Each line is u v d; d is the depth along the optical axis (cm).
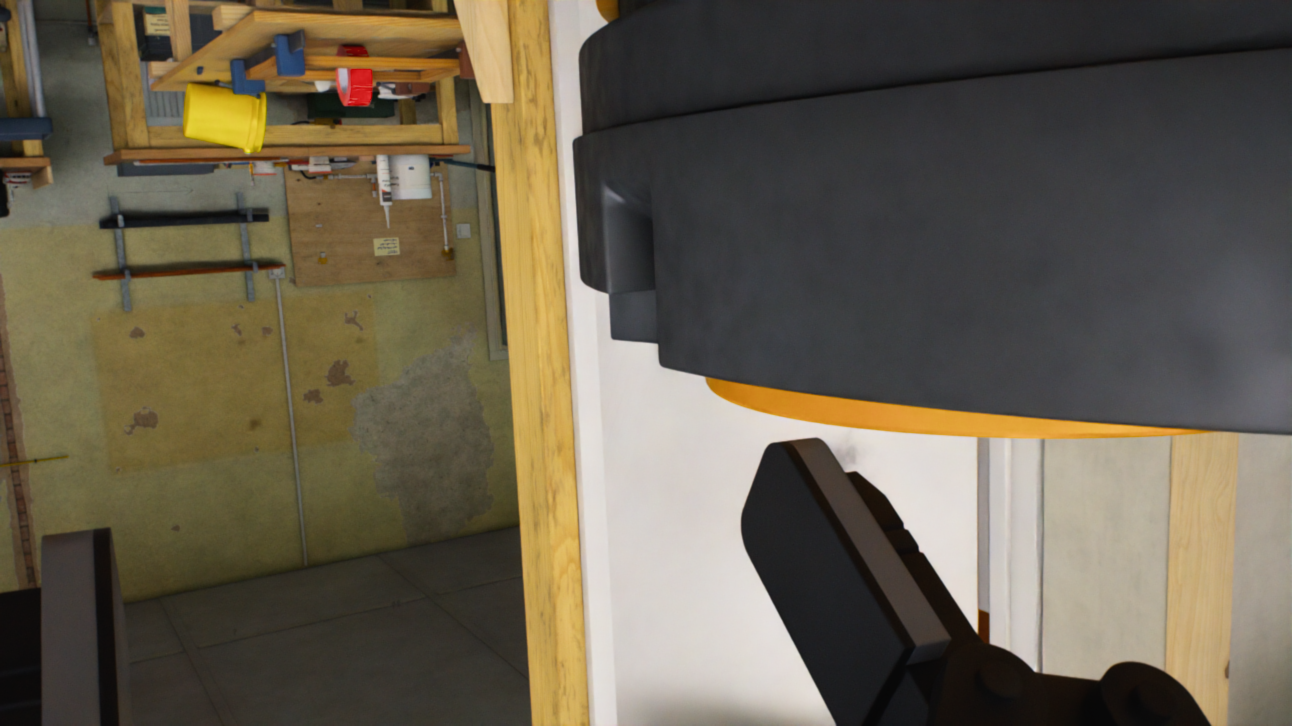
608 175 62.5
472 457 738.9
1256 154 37.2
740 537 177.7
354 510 705.7
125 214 624.0
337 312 685.2
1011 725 13.2
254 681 534.5
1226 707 157.7
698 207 53.7
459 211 713.8
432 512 730.5
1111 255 40.0
